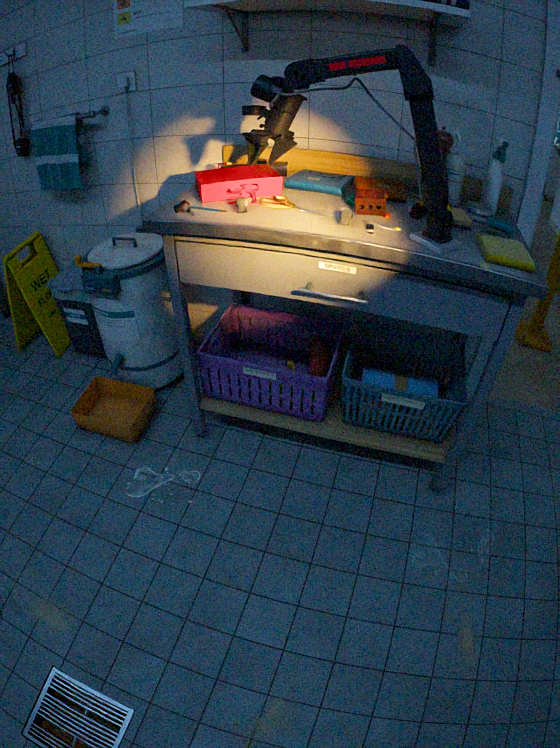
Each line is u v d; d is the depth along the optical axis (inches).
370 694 36.57
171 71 45.67
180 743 31.90
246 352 67.04
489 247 33.67
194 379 55.70
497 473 58.18
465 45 33.50
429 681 37.00
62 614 42.04
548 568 45.73
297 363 65.21
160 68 45.53
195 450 61.94
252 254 40.50
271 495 56.55
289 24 37.90
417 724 33.12
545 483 56.15
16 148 56.21
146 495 55.98
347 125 46.14
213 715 34.84
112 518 52.98
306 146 49.72
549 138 37.14
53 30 41.52
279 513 54.52
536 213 44.63
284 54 41.17
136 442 62.39
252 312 63.49
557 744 26.60
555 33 26.74
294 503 55.64
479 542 50.06
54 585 44.82
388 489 57.03
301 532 52.45
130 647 40.17
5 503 52.98
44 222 69.93
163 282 58.74
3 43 42.99
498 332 37.60
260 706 35.90
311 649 41.06
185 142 53.36
